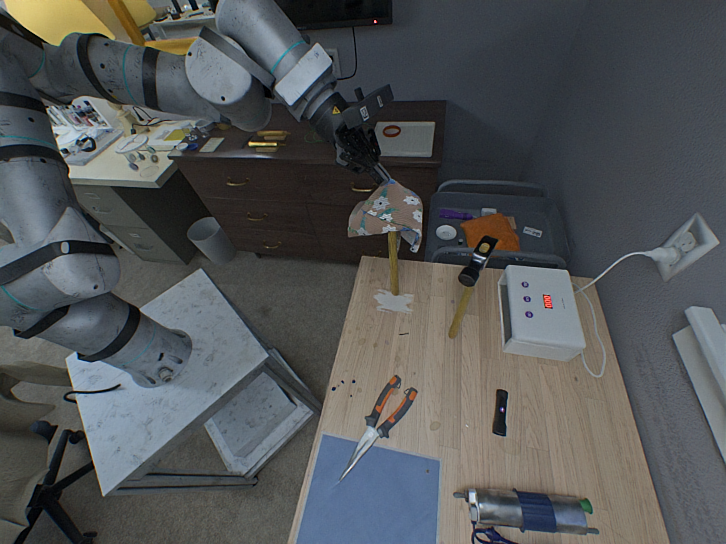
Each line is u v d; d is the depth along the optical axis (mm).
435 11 1081
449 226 1058
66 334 521
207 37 435
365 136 560
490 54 1152
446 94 1302
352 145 518
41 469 910
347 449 604
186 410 683
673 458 497
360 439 600
